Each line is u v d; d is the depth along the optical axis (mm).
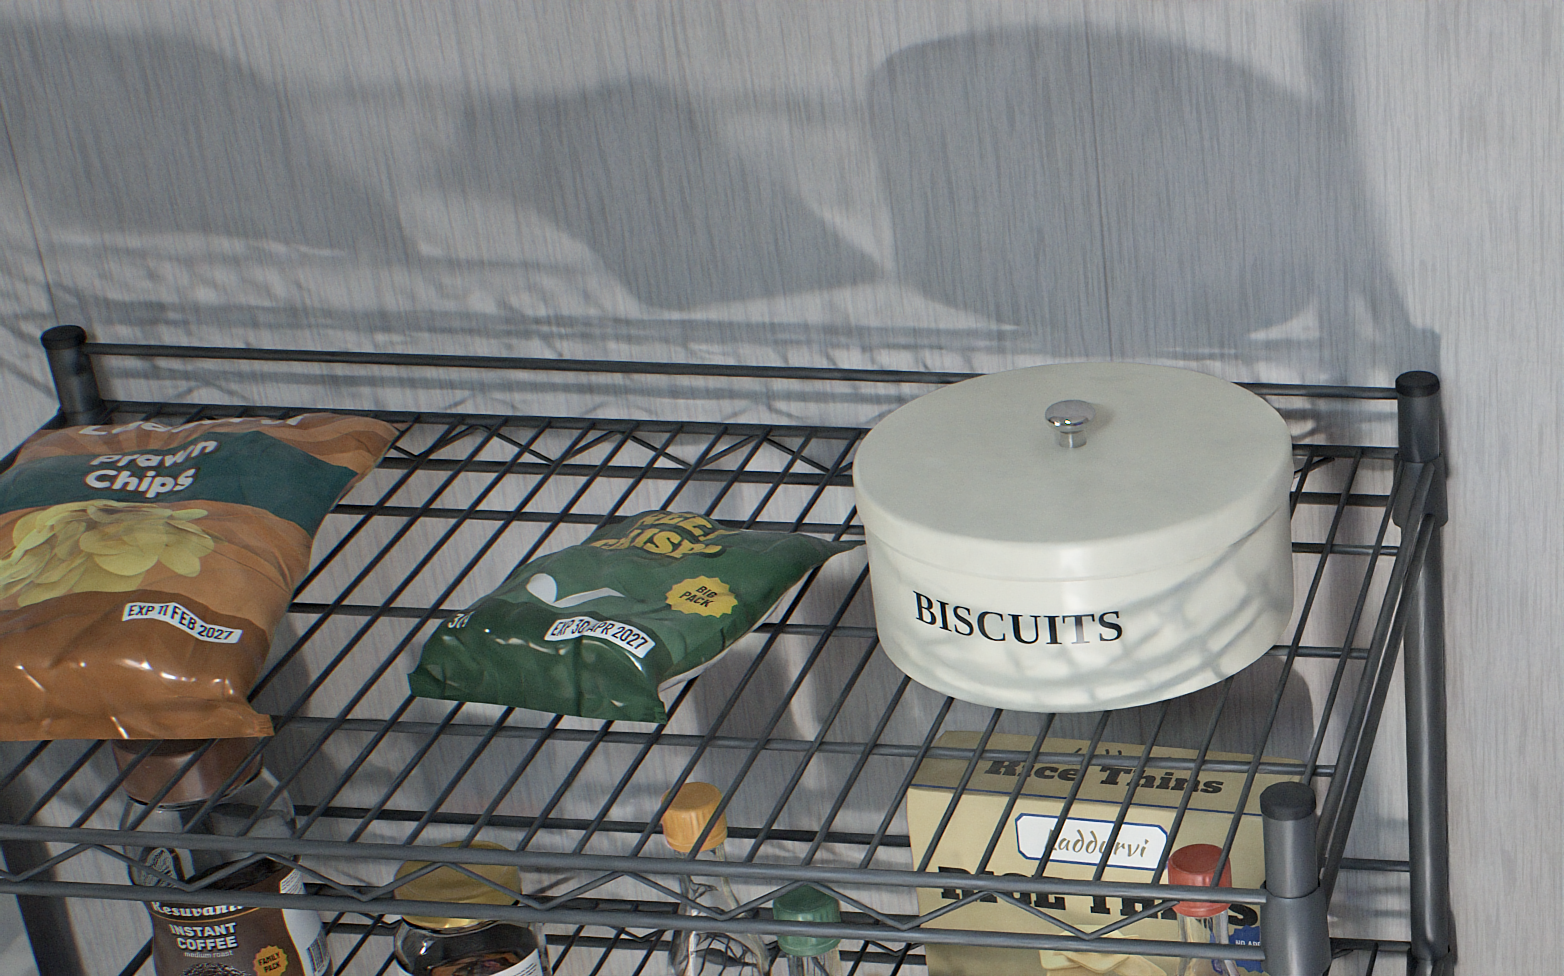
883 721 1226
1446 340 1436
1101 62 1385
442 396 1512
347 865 1668
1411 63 1369
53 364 1484
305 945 1519
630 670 1200
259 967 1500
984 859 1137
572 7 1401
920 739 1584
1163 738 1567
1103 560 1192
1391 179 1398
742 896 1649
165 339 1513
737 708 1587
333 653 1598
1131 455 1250
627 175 1440
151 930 1707
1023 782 1186
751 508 1525
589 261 1465
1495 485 1472
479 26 1410
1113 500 1216
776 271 1457
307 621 1589
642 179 1440
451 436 1496
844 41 1394
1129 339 1454
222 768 1454
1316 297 1432
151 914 1491
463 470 1502
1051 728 1571
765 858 1634
